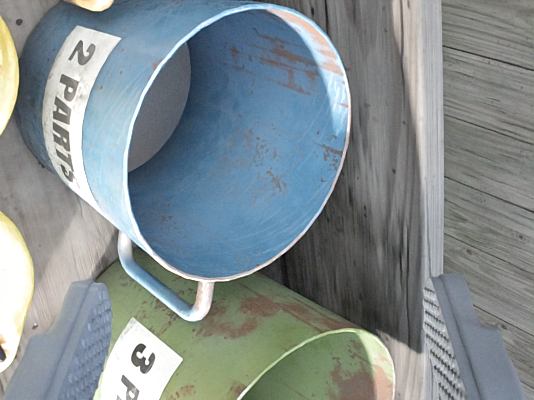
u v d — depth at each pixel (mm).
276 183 417
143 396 411
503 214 1455
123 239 434
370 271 498
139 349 425
